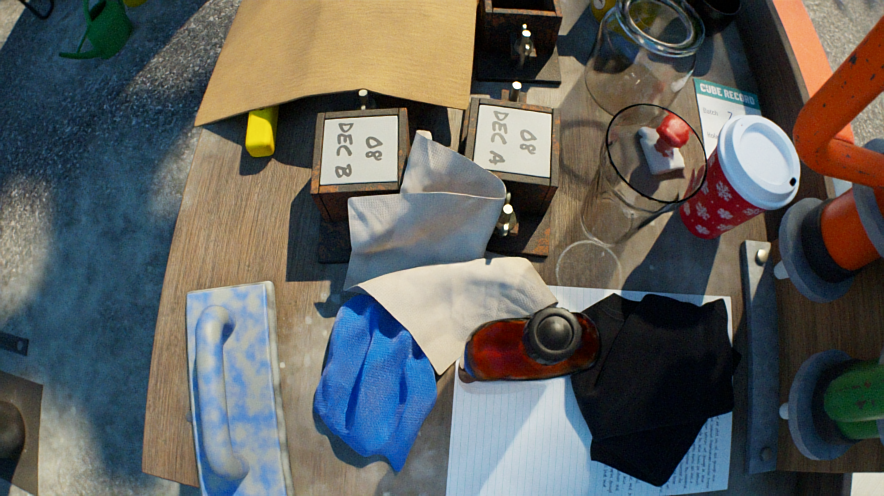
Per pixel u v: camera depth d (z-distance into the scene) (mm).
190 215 535
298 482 454
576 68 588
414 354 472
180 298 507
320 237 517
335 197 465
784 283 476
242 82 556
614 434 448
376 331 469
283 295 508
